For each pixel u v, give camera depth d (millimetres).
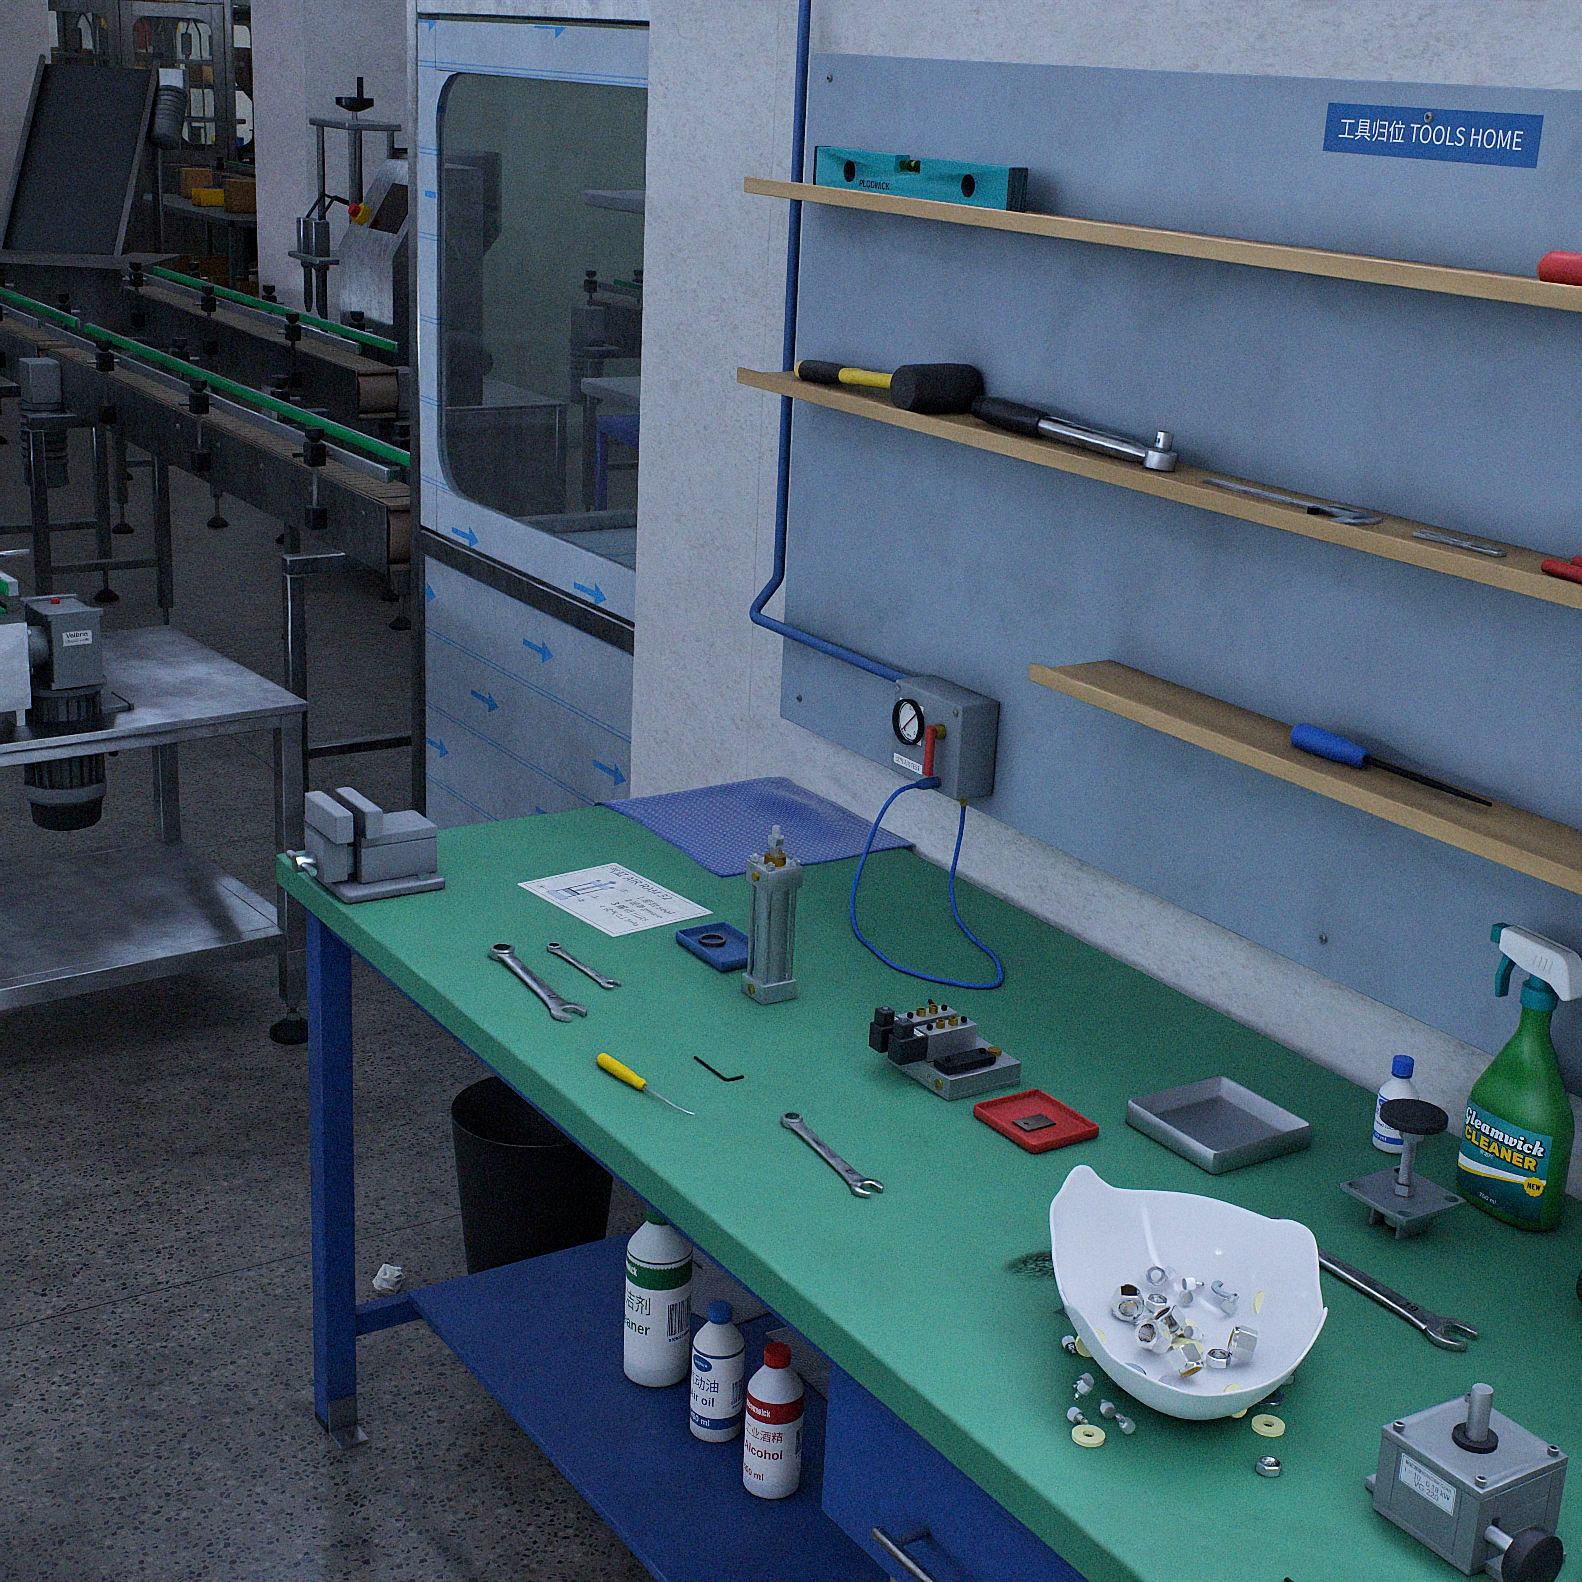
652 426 3518
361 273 7606
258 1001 4504
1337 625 2319
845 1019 2509
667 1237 2907
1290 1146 2245
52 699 3959
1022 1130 2263
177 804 4701
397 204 7508
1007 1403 1809
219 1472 3043
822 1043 2446
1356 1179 2125
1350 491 2281
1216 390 2420
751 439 3285
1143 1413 1805
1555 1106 2087
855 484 3002
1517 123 2059
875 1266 2003
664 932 2729
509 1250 3436
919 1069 2361
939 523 2859
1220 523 2441
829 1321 1923
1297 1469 1744
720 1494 2746
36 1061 4203
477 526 4484
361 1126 4013
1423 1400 1843
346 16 9295
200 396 5648
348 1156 3028
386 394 6828
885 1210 2100
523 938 2690
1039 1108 2312
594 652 4163
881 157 2751
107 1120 3992
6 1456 3057
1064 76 2557
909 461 2895
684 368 3416
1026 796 2783
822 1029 2481
